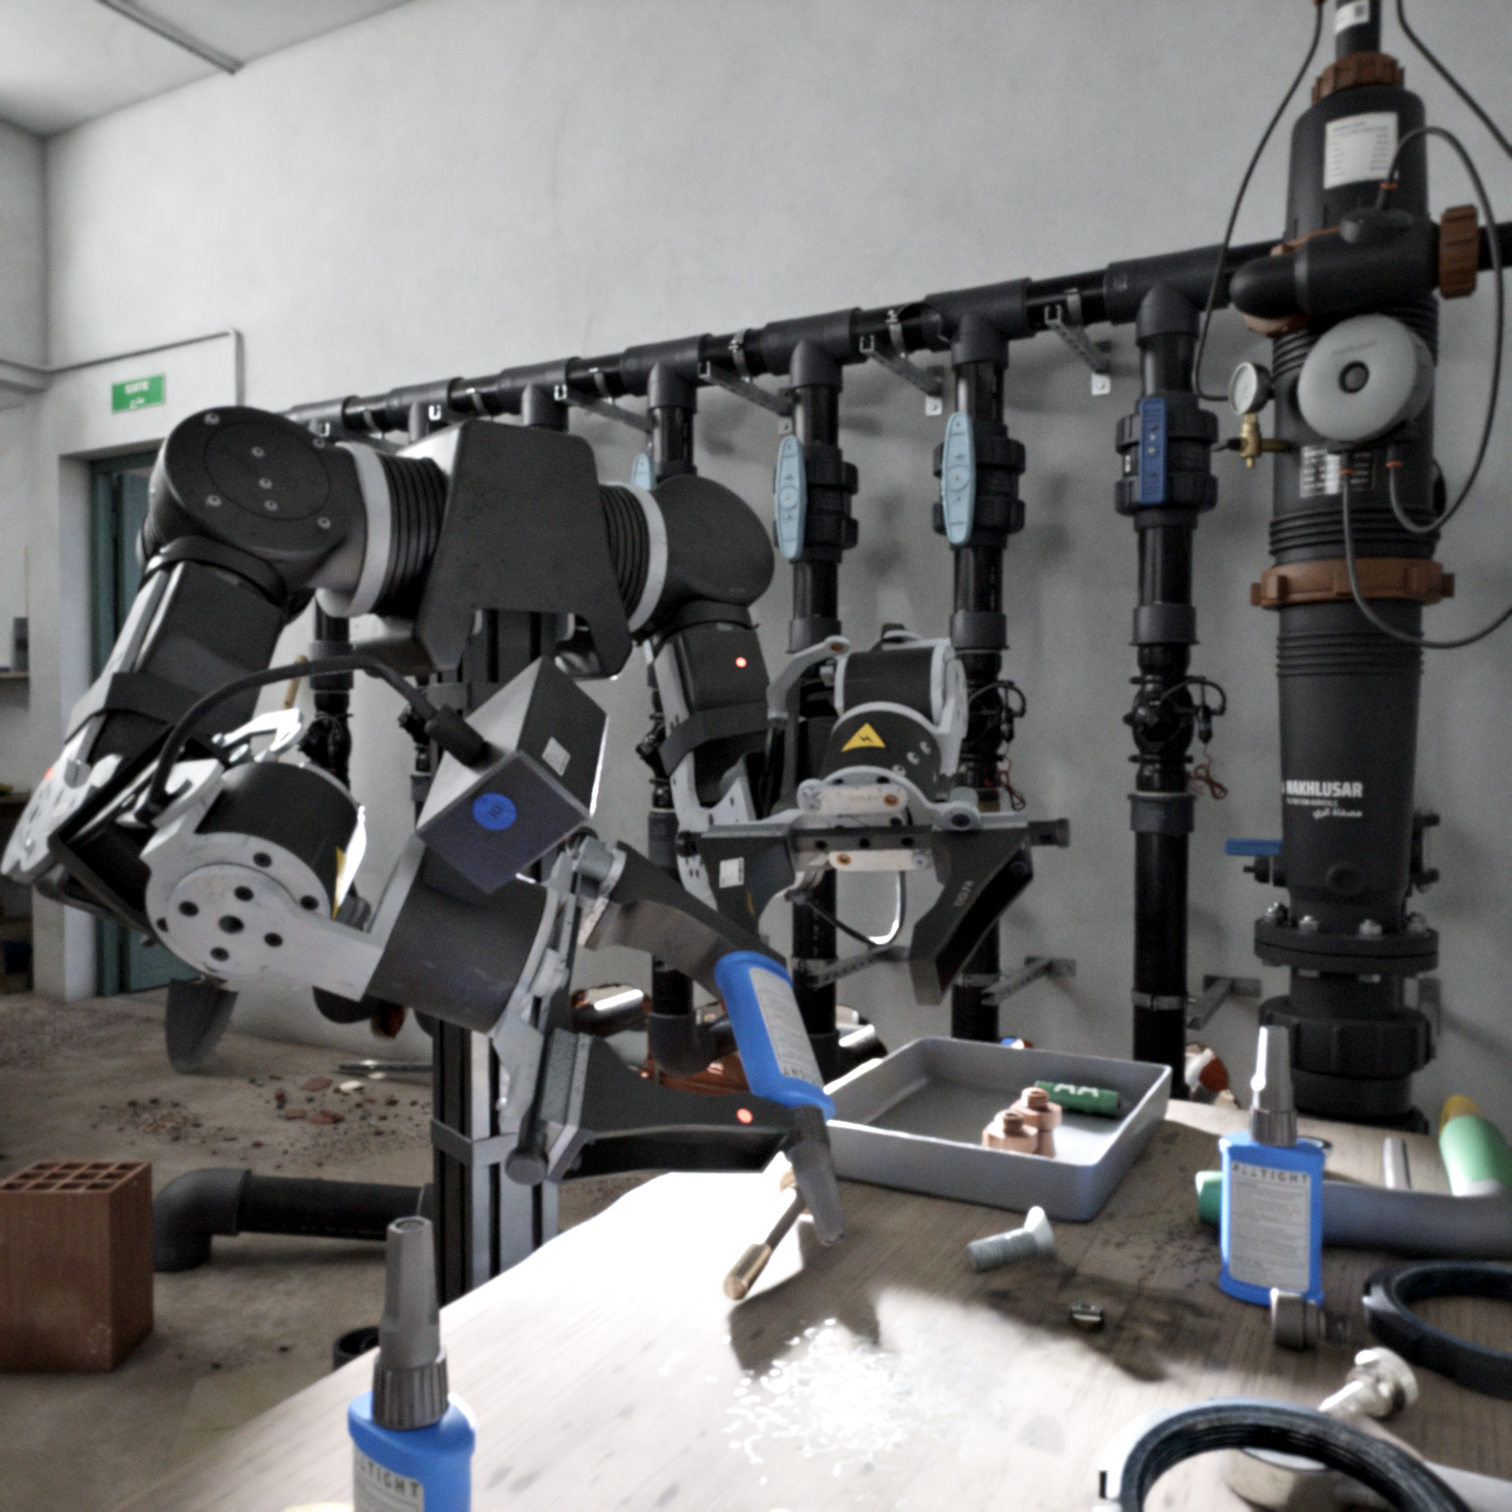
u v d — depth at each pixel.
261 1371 2.049
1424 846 2.406
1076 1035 2.979
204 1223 2.440
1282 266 1.469
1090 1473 0.391
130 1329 2.117
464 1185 0.807
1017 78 2.988
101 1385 2.018
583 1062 0.407
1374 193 1.544
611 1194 2.851
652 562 0.832
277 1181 2.498
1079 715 2.956
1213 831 2.819
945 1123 0.731
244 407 0.708
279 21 3.991
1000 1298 0.512
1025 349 2.995
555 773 0.377
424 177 3.879
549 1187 0.820
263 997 4.320
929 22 3.089
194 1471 0.391
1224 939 2.814
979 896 0.537
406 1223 0.305
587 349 3.603
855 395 3.208
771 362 3.046
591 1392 0.438
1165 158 2.832
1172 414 2.556
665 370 3.173
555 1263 0.545
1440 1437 0.411
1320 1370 0.454
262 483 0.681
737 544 0.882
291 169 4.154
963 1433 0.413
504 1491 0.381
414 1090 3.679
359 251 4.017
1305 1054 1.597
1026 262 2.989
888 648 0.660
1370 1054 1.562
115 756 0.535
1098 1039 2.954
